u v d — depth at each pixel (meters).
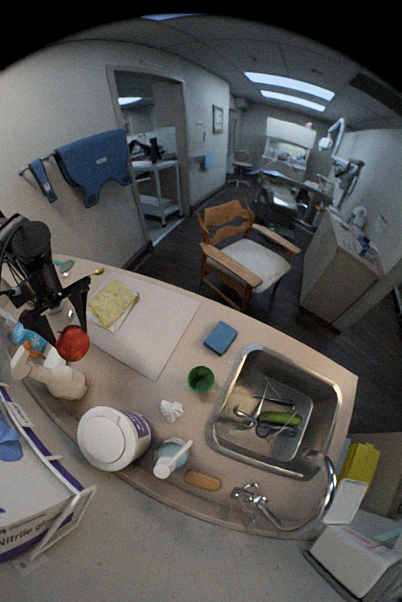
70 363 0.523
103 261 1.376
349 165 0.654
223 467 0.394
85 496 0.187
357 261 0.745
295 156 1.958
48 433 0.291
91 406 0.469
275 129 1.464
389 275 0.607
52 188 0.528
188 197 1.952
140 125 2.197
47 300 0.237
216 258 1.105
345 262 0.827
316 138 1.439
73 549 0.077
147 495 0.296
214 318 0.556
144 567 0.095
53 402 0.430
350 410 0.408
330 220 0.936
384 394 1.126
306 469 0.382
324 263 1.024
